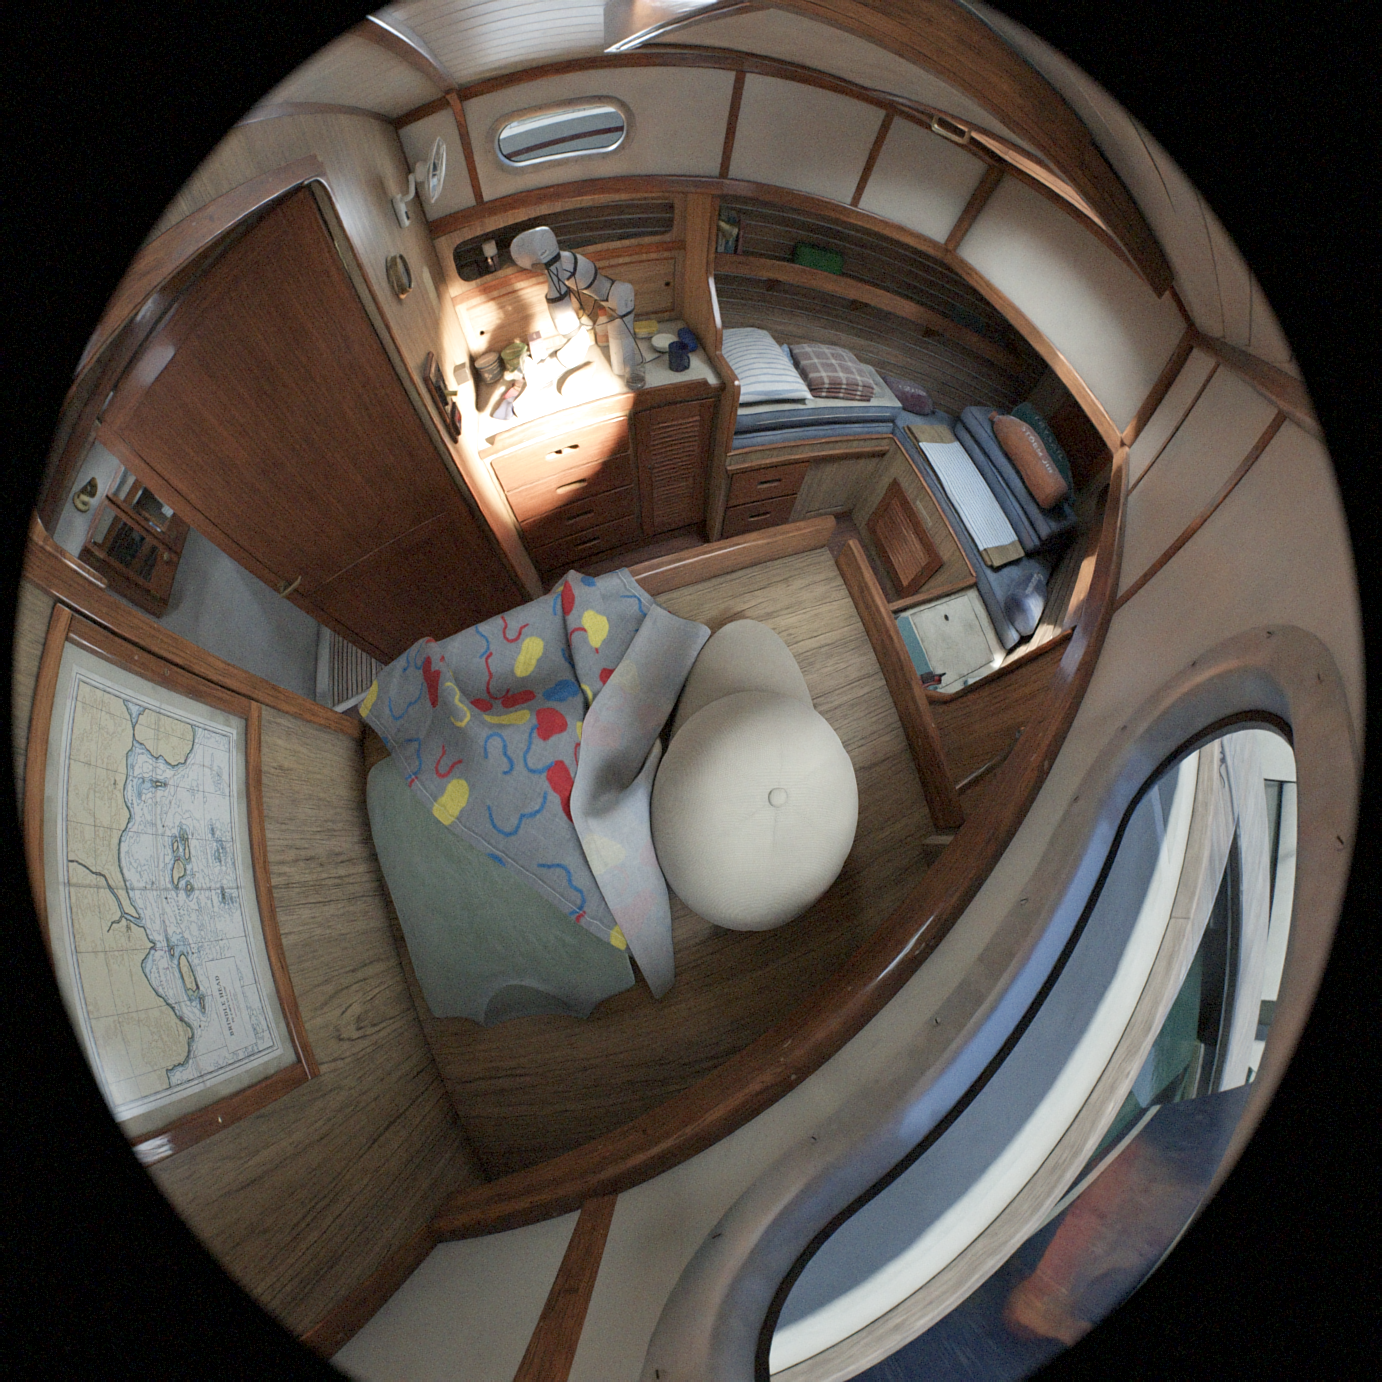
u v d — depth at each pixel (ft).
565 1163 0.640
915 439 4.852
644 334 4.102
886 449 5.259
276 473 1.675
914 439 4.849
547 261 2.010
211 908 0.348
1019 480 4.192
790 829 0.849
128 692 0.219
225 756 0.495
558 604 1.150
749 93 1.242
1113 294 1.000
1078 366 1.735
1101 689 0.801
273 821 0.632
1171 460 0.801
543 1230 0.456
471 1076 0.890
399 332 1.666
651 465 4.860
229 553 1.789
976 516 4.460
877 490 5.970
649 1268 0.298
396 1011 0.843
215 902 0.364
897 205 2.033
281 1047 0.381
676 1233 0.366
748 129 1.610
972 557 4.534
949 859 0.876
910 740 1.224
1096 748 0.655
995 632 4.502
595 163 1.901
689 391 3.900
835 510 6.712
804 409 4.411
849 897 1.110
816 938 1.077
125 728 0.206
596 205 2.965
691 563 1.220
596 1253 0.354
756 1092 0.634
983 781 2.056
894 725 1.252
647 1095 0.927
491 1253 0.378
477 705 1.077
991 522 4.470
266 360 1.011
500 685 1.145
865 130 1.358
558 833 0.926
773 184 2.165
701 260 3.170
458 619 4.601
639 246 3.174
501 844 0.916
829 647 1.306
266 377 1.095
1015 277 1.819
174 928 0.234
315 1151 0.307
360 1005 0.709
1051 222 1.086
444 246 2.259
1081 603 2.377
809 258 3.370
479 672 1.138
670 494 5.539
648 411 4.040
